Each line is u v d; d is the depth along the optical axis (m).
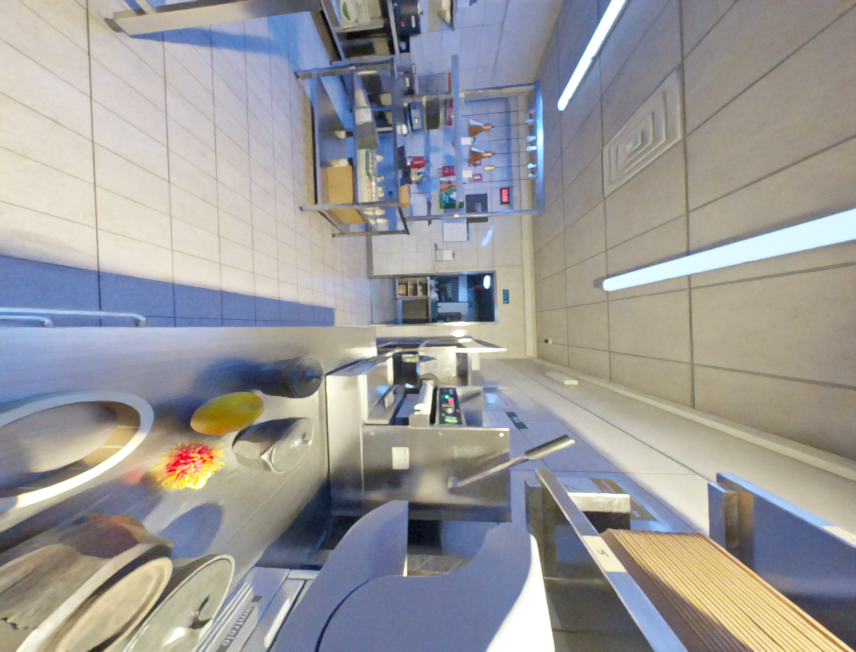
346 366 0.654
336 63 2.383
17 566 0.123
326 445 0.529
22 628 0.106
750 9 0.955
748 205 0.982
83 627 0.117
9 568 0.122
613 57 1.682
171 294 0.906
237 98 1.245
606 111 1.768
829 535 0.282
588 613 0.272
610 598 0.234
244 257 1.253
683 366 1.271
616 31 1.646
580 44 2.047
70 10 0.677
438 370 2.107
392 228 3.363
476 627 0.068
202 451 0.232
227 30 1.198
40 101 0.620
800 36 0.828
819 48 0.789
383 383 0.718
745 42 0.973
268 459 0.267
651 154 1.409
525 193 3.171
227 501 0.286
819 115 0.793
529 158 3.211
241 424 0.245
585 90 2.003
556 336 2.662
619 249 1.691
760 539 0.345
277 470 0.282
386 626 0.068
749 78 0.965
